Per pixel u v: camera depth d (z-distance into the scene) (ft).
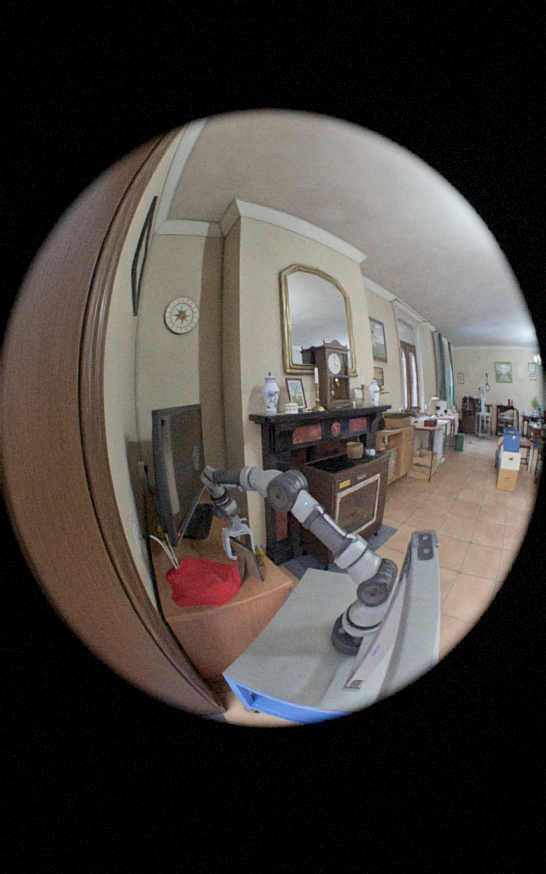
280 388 5.512
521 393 10.118
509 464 4.806
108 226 0.642
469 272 5.032
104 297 0.877
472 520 4.589
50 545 0.547
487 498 5.249
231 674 0.979
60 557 0.577
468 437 15.637
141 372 4.954
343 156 2.353
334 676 0.884
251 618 1.983
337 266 6.479
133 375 4.526
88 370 0.761
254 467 1.968
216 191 3.776
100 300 0.813
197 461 4.077
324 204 4.437
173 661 0.883
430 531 0.560
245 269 4.880
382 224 4.756
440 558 3.822
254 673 1.012
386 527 6.230
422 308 11.000
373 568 1.221
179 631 1.539
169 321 5.159
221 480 2.161
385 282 8.930
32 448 0.542
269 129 1.731
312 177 3.350
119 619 0.724
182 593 1.866
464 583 2.459
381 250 6.324
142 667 0.706
